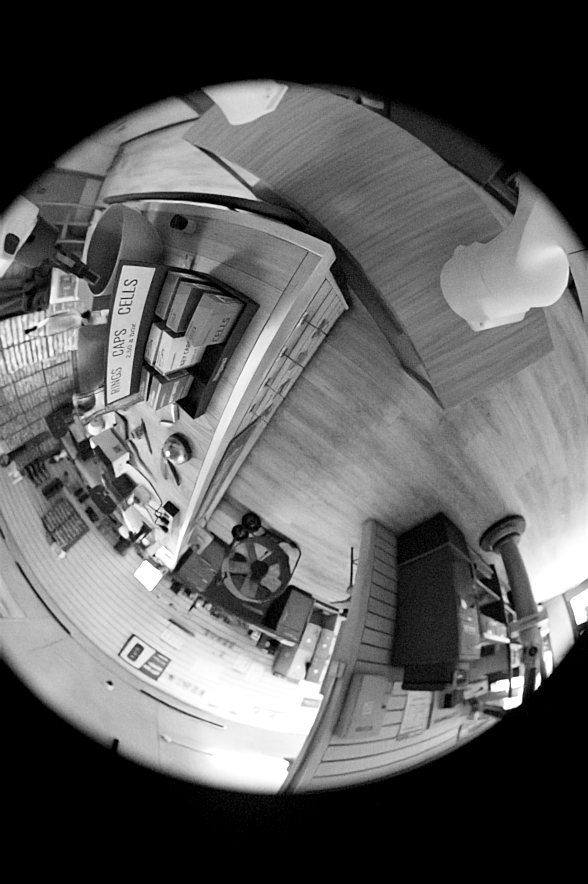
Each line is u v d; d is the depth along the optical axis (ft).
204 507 3.752
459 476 3.259
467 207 0.417
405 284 0.947
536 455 2.178
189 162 1.655
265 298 0.842
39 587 2.967
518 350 0.744
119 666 3.029
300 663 5.648
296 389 3.863
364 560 3.739
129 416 1.829
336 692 1.443
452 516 3.707
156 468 2.075
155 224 0.742
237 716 3.316
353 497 4.567
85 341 0.909
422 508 3.960
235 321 0.859
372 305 2.283
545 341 0.572
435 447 3.261
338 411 3.750
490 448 2.721
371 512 4.579
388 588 3.303
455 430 2.949
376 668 1.846
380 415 3.461
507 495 2.831
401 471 3.784
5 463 4.394
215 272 0.843
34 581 2.917
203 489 1.962
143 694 2.286
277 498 5.571
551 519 2.227
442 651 1.409
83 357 0.969
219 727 2.264
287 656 6.127
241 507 6.504
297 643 6.116
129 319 0.677
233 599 7.863
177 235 0.765
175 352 0.874
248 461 5.292
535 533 2.625
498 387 2.237
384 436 3.609
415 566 3.389
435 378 1.156
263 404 2.480
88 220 2.840
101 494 5.713
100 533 6.663
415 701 1.222
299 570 7.433
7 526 3.265
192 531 4.971
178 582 6.871
